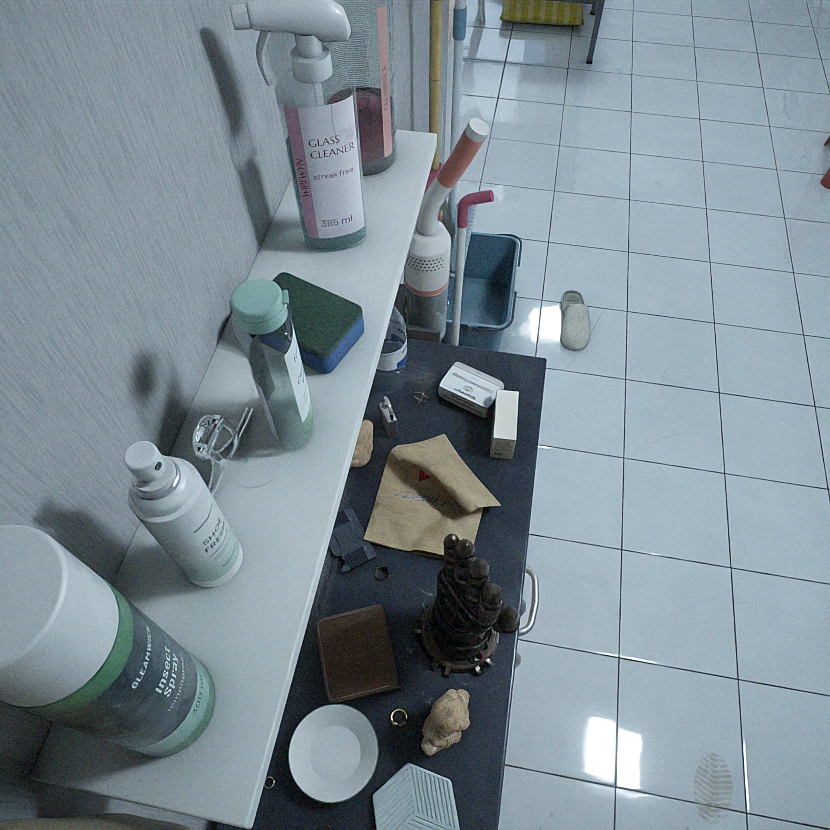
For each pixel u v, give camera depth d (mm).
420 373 1157
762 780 1605
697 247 2578
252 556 525
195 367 602
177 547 443
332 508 547
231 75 585
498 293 2452
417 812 797
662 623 1809
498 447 1038
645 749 1644
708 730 1665
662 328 2363
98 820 443
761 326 2364
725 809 1573
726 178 2796
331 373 620
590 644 1781
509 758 1636
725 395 2207
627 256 2555
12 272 362
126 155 450
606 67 3247
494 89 3153
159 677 366
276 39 670
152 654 356
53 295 398
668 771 1617
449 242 1209
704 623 1808
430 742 798
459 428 1097
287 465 568
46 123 371
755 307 2412
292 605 504
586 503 2002
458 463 1033
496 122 3015
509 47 3349
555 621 1815
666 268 2519
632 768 1622
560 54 3311
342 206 659
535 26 3455
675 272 2508
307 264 695
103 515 488
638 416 2166
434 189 1108
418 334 1362
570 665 1753
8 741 418
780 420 2153
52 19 363
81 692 305
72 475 444
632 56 3298
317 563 522
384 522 1002
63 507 439
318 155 606
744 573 1882
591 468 2065
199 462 570
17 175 355
